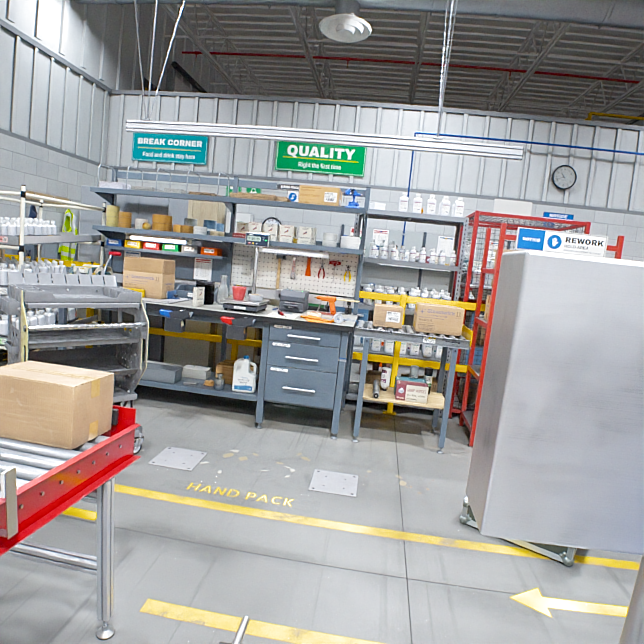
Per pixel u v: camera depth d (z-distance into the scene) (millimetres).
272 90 12738
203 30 9365
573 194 6319
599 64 9021
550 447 521
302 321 3395
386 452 3373
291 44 9738
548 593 1963
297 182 6728
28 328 2316
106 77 6709
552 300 502
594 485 520
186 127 3156
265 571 1956
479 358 6007
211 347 4564
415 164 6504
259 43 9814
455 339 3339
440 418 4276
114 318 4579
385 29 8645
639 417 505
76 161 6314
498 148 2932
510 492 533
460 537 2353
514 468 529
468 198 6469
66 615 1584
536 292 503
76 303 2541
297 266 4130
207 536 2158
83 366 2934
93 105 6514
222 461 2961
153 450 3008
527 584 2016
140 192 3875
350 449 3365
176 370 3788
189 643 1537
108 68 6724
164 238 4246
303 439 3464
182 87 9030
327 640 1614
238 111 6734
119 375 2844
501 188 6403
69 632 1513
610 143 6178
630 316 493
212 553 2037
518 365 514
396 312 3530
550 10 5049
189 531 2179
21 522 1099
